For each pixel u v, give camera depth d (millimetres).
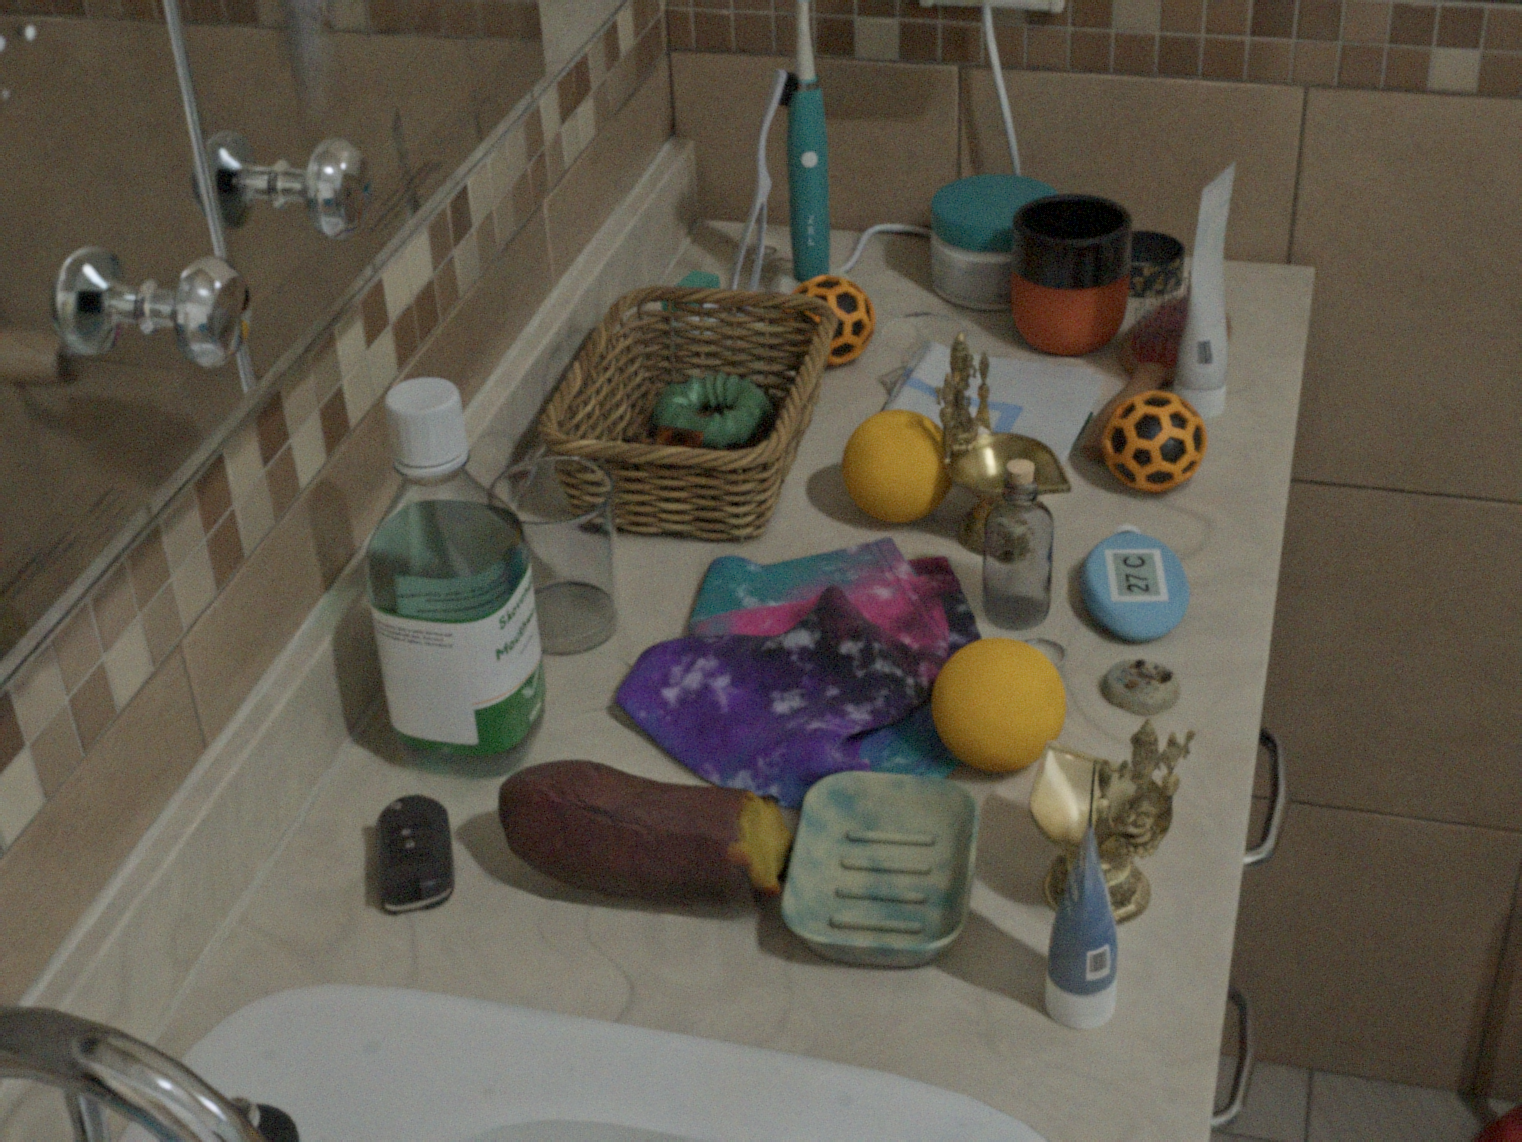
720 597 1238
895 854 1057
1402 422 1640
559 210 1437
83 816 940
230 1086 928
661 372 1460
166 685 998
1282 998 2007
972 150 1609
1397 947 1935
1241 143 1550
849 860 1050
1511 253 1541
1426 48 1477
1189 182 1577
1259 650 1192
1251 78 1521
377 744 1158
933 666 1161
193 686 1025
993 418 1400
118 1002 952
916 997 984
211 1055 944
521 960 1015
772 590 1253
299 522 1113
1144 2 1511
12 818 886
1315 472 1685
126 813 976
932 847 1060
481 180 1299
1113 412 1322
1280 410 1410
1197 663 1185
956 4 1536
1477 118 1493
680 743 1134
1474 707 1768
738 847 1005
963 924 989
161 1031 986
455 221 1267
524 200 1372
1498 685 1750
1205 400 1396
